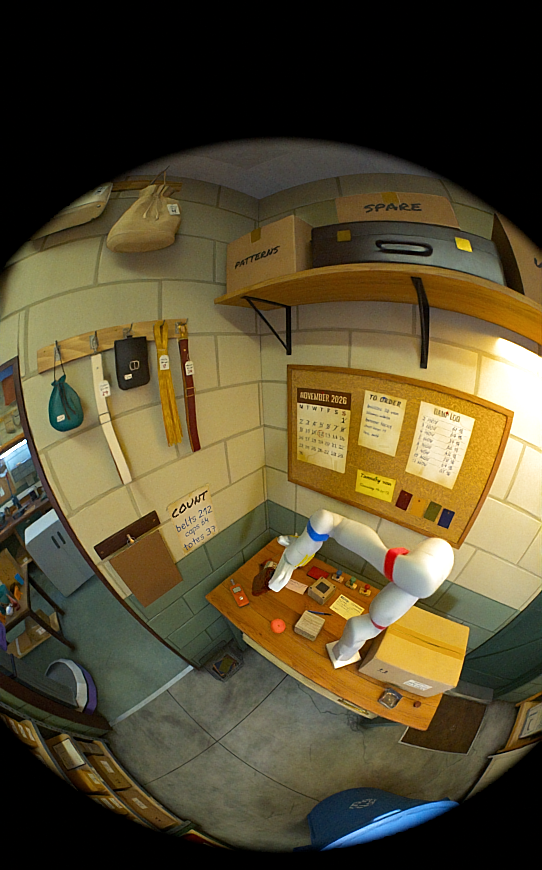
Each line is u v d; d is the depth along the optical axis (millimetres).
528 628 525
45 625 927
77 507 514
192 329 608
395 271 261
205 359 706
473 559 663
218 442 913
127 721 788
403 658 569
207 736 864
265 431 1106
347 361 692
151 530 782
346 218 225
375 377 643
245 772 625
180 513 865
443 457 613
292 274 389
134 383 495
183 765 590
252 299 567
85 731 435
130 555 675
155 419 655
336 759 703
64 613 1458
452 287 229
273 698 1182
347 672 724
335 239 275
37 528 1371
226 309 662
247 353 840
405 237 187
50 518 1521
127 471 580
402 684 585
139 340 442
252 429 1044
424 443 640
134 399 567
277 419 1025
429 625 656
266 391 986
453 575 752
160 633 953
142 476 688
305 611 940
